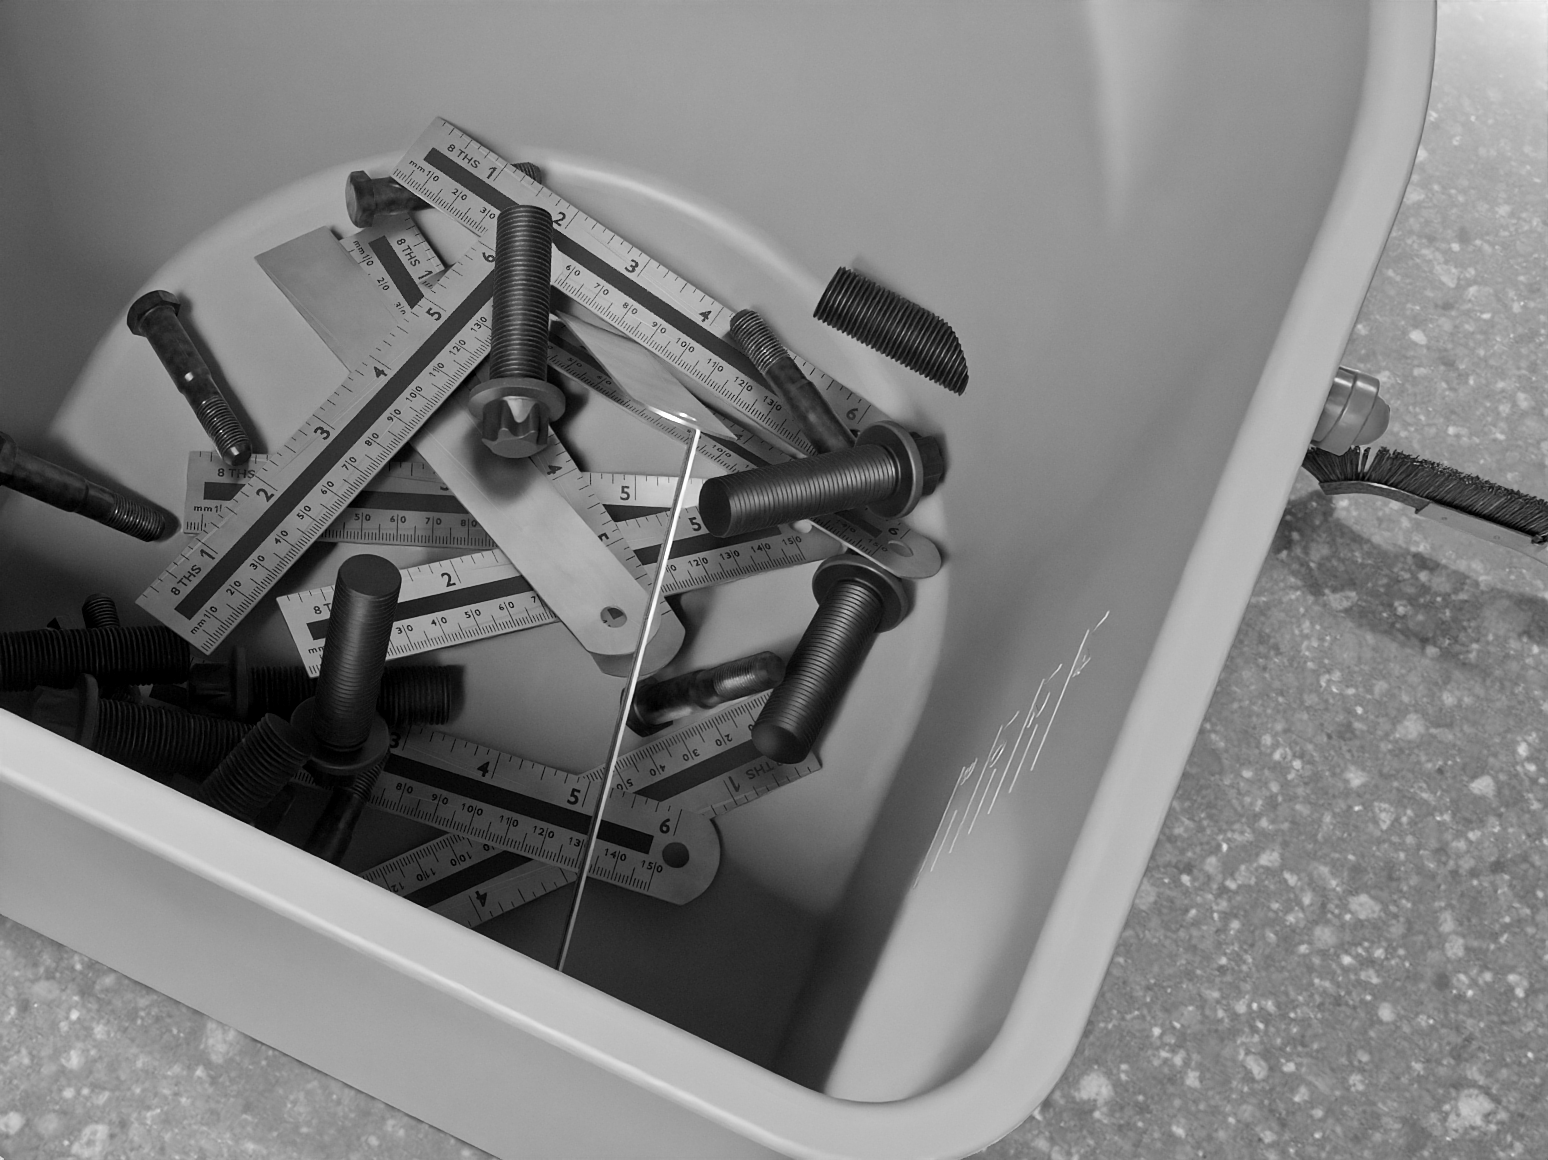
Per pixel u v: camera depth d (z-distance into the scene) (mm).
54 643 614
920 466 627
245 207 701
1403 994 619
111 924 542
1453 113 711
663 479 664
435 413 659
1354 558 662
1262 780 640
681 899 619
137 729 601
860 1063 471
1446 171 704
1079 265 557
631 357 625
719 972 622
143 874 449
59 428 681
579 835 627
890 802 618
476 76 677
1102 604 441
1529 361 681
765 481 617
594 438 677
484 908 622
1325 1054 614
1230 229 469
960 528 645
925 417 664
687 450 565
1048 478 570
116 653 617
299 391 685
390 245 689
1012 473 602
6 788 432
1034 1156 607
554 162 707
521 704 650
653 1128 440
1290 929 626
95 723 592
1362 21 418
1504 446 672
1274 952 624
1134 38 515
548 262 655
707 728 636
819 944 620
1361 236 397
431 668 631
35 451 674
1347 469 655
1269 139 456
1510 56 717
